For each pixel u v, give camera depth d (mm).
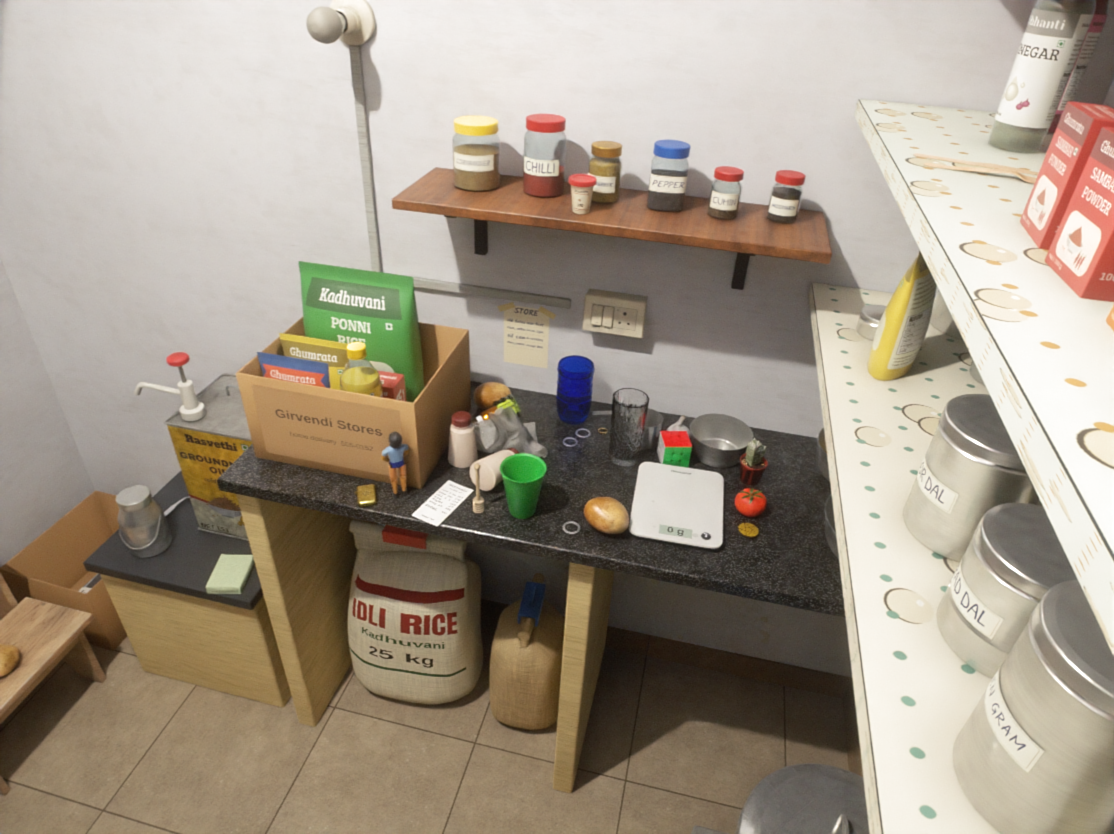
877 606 748
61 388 2122
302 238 1654
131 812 1715
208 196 1650
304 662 1792
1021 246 668
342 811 1743
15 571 2057
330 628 1909
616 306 1521
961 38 1163
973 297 567
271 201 1620
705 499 1403
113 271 1835
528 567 2074
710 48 1256
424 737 1911
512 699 1829
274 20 1400
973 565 669
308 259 1681
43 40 1533
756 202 1380
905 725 636
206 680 1976
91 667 1958
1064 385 459
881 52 1200
